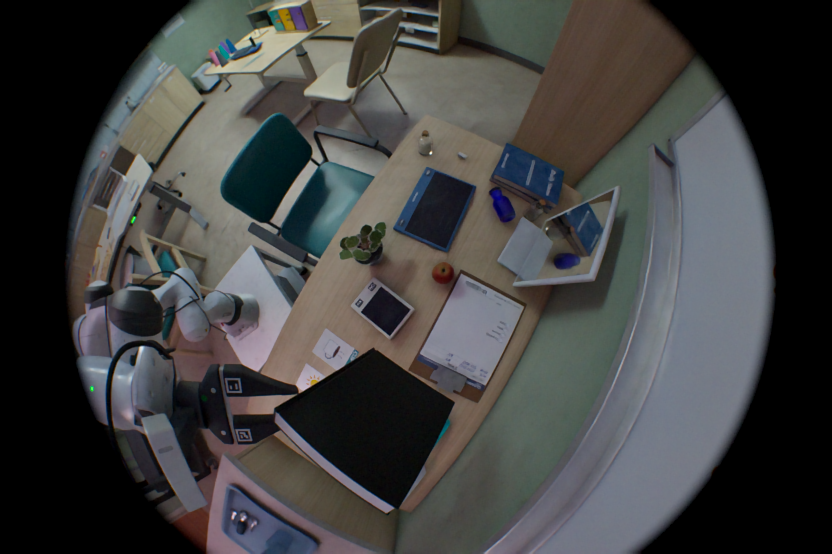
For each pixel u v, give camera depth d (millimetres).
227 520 359
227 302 692
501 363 656
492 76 1814
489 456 466
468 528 307
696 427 91
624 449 169
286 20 948
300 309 694
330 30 1848
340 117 1719
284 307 868
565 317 537
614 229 470
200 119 1898
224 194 719
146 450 572
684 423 109
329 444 203
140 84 908
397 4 1459
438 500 496
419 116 1697
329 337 677
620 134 539
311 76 1463
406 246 724
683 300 192
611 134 565
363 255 624
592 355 362
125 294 148
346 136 885
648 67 274
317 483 593
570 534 132
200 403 162
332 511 494
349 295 700
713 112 126
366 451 215
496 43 1759
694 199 202
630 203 426
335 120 1714
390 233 733
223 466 429
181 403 143
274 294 878
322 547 376
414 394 340
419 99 1740
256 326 844
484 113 1702
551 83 546
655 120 351
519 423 455
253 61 1017
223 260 1505
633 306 228
